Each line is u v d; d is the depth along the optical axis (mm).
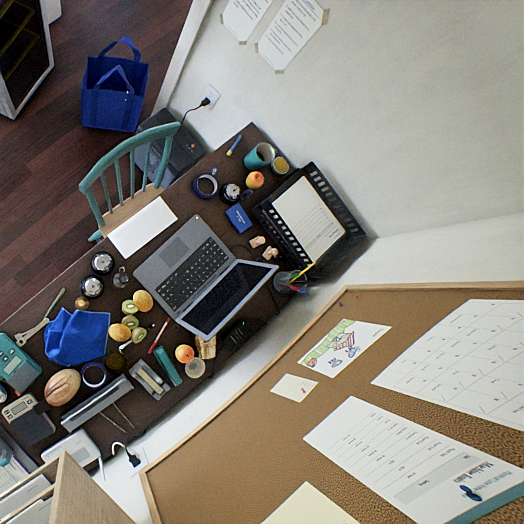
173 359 1085
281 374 793
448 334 528
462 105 640
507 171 660
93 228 1839
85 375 1084
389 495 398
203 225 1084
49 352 1064
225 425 791
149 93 1861
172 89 1372
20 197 1844
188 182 1100
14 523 521
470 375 457
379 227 952
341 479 450
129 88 1419
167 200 1098
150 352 1079
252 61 937
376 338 630
